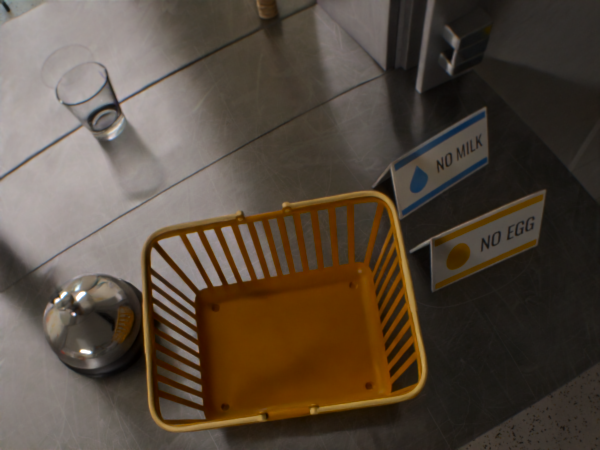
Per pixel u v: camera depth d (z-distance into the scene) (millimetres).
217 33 454
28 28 488
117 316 351
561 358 346
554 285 358
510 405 343
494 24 428
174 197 414
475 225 328
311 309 373
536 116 632
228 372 370
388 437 348
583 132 757
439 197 385
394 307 313
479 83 406
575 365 344
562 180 377
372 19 382
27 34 487
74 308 342
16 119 462
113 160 431
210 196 410
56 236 420
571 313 352
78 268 409
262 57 439
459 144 358
